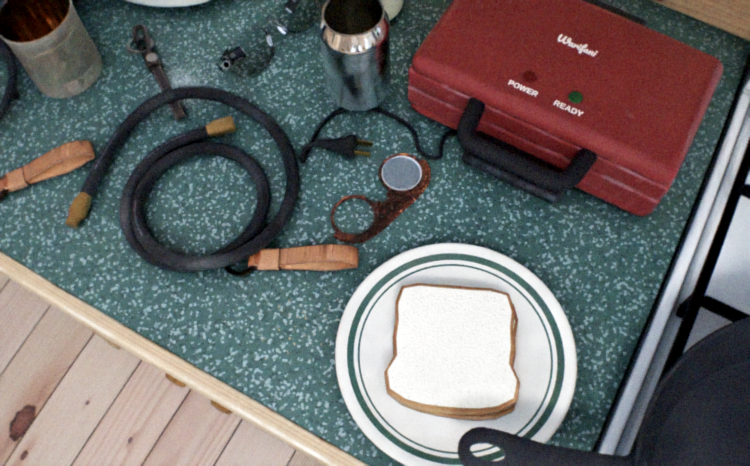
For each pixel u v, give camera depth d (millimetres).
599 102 610
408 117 722
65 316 1610
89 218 685
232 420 1502
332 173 697
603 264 649
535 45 638
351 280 650
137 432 1497
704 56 628
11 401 1531
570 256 653
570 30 644
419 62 639
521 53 635
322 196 687
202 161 708
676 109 605
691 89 614
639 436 503
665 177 586
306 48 763
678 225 663
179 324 637
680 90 613
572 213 671
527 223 668
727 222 626
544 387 590
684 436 545
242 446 1479
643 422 507
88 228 680
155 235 675
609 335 621
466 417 574
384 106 729
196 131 704
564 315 608
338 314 637
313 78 746
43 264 666
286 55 760
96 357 1568
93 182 685
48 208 691
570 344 597
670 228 662
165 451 1479
